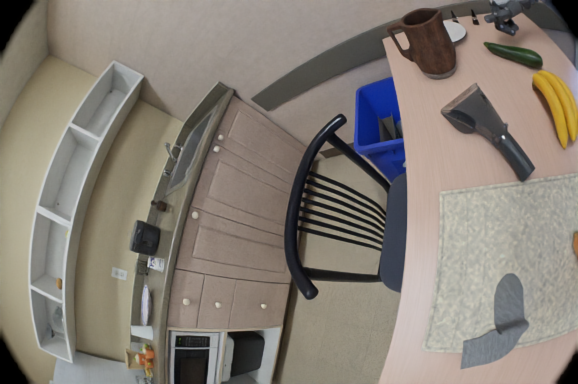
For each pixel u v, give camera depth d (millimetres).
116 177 1009
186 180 873
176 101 1159
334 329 1039
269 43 726
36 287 309
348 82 873
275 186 1237
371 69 764
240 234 1023
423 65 368
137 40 634
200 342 766
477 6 248
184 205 798
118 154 1022
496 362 118
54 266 562
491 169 256
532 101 177
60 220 527
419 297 287
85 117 739
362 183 1301
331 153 1532
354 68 784
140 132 1144
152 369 593
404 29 313
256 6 545
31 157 465
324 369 943
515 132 219
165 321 639
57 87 558
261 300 1058
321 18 575
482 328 175
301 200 528
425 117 394
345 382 817
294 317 1263
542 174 162
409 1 394
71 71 624
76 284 674
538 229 152
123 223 1023
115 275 913
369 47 645
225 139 1012
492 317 170
